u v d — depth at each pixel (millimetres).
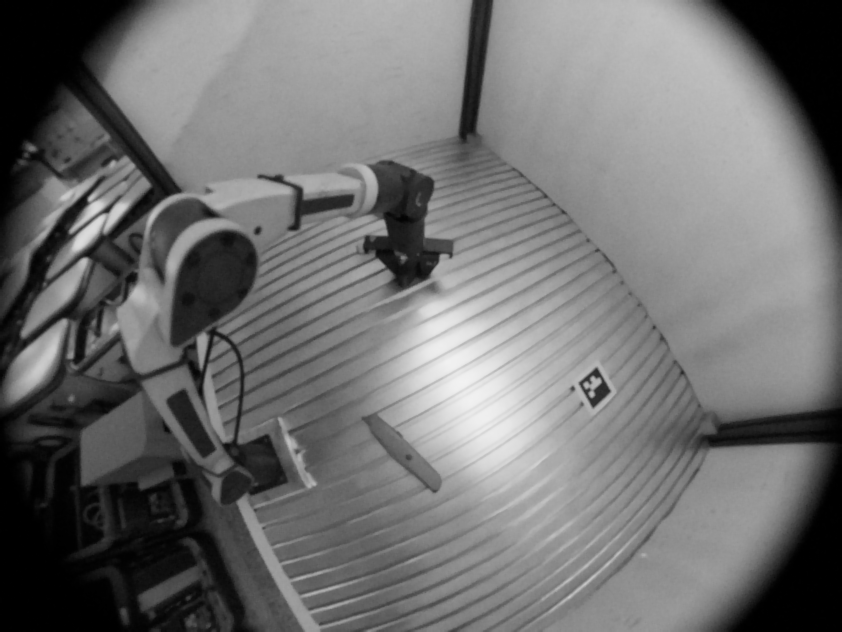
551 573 290
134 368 101
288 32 295
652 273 444
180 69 243
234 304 143
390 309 495
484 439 400
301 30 303
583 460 375
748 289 245
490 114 645
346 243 564
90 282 752
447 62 509
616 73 274
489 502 355
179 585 517
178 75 249
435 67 513
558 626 230
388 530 335
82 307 706
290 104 445
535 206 626
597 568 286
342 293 509
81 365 524
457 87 600
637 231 444
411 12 351
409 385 438
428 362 458
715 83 162
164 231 105
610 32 232
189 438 161
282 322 483
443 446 396
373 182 229
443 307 497
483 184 660
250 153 493
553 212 620
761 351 245
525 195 644
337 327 493
